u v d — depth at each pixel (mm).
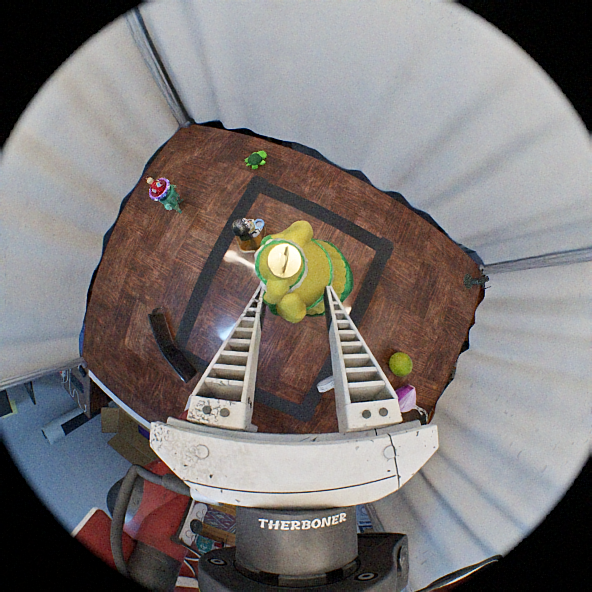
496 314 426
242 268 477
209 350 468
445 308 513
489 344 425
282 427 476
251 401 97
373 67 175
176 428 63
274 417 475
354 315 492
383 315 498
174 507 158
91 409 663
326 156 488
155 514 124
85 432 704
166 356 401
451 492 243
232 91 328
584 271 118
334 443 66
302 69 236
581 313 121
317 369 485
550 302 240
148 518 110
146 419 446
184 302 466
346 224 496
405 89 199
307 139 464
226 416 77
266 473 55
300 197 489
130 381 446
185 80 274
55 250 250
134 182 446
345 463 59
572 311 153
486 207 326
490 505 116
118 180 380
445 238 518
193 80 285
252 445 63
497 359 377
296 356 482
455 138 236
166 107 358
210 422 74
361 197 501
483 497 154
